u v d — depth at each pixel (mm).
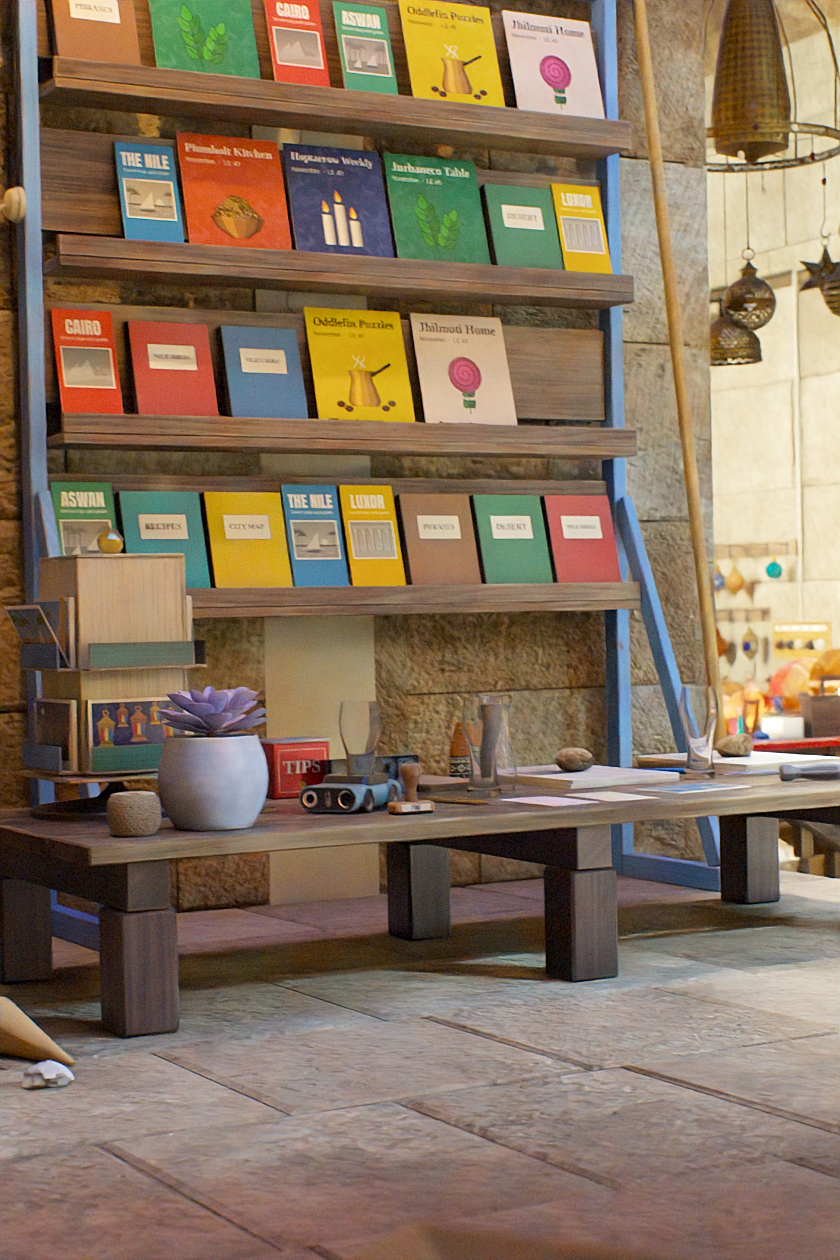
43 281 3731
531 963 3204
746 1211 1861
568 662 4264
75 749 2991
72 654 2989
